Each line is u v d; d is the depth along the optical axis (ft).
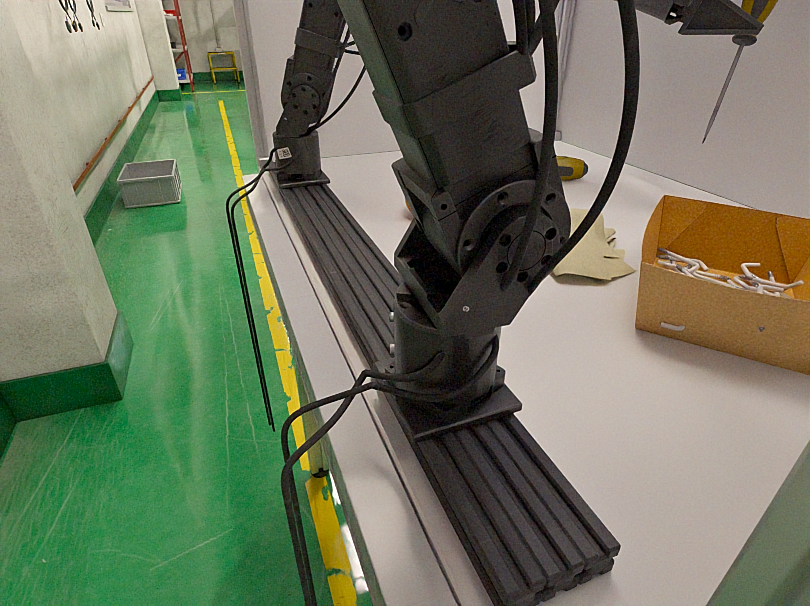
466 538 0.743
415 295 0.852
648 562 0.738
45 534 3.401
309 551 3.314
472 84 0.596
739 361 1.169
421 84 0.589
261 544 3.355
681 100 2.331
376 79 0.669
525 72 0.602
